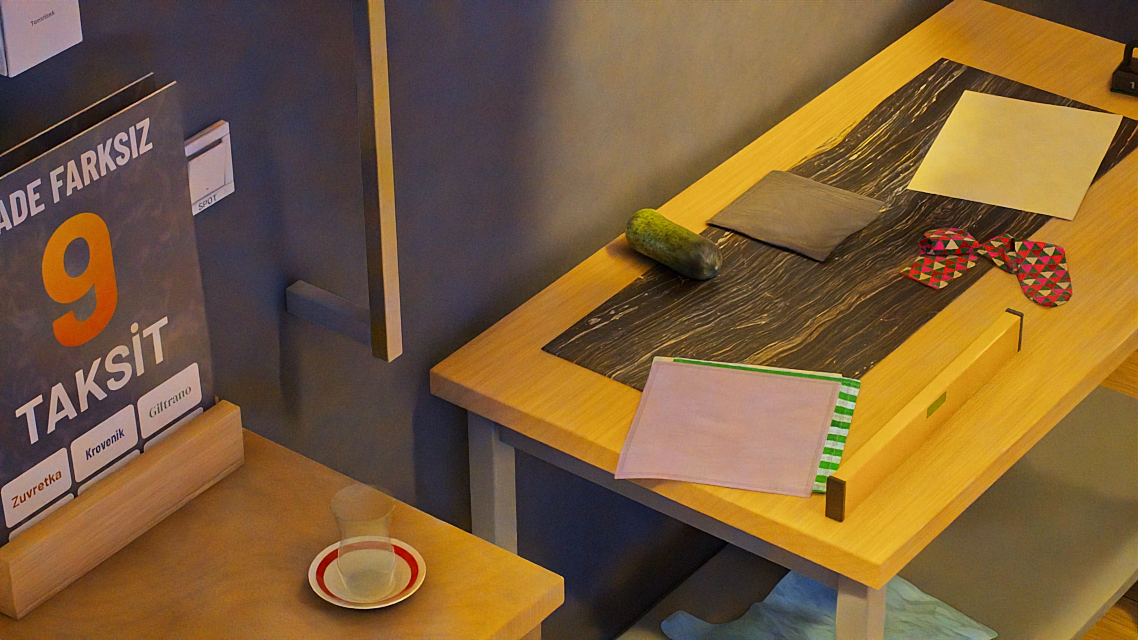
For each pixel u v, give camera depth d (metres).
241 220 3.058
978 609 3.856
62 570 2.771
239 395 3.153
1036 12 4.468
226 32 2.939
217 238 3.035
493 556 2.818
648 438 3.252
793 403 3.301
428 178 3.307
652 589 4.067
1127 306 3.476
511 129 3.411
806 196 3.686
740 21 3.756
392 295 3.066
